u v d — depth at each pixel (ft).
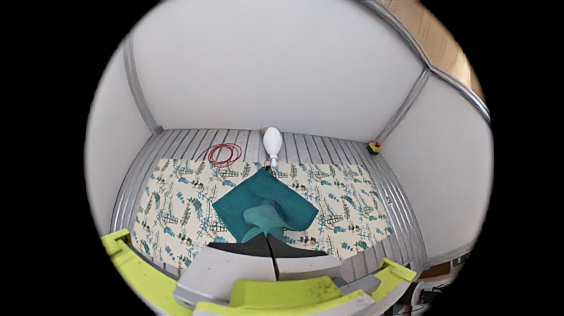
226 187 1.050
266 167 1.085
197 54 0.721
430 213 0.924
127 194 0.523
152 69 0.561
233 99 1.283
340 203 1.195
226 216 0.869
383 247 0.879
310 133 1.942
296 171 1.375
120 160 0.524
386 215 1.166
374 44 0.769
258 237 0.261
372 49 0.829
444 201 0.716
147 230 0.474
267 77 1.137
